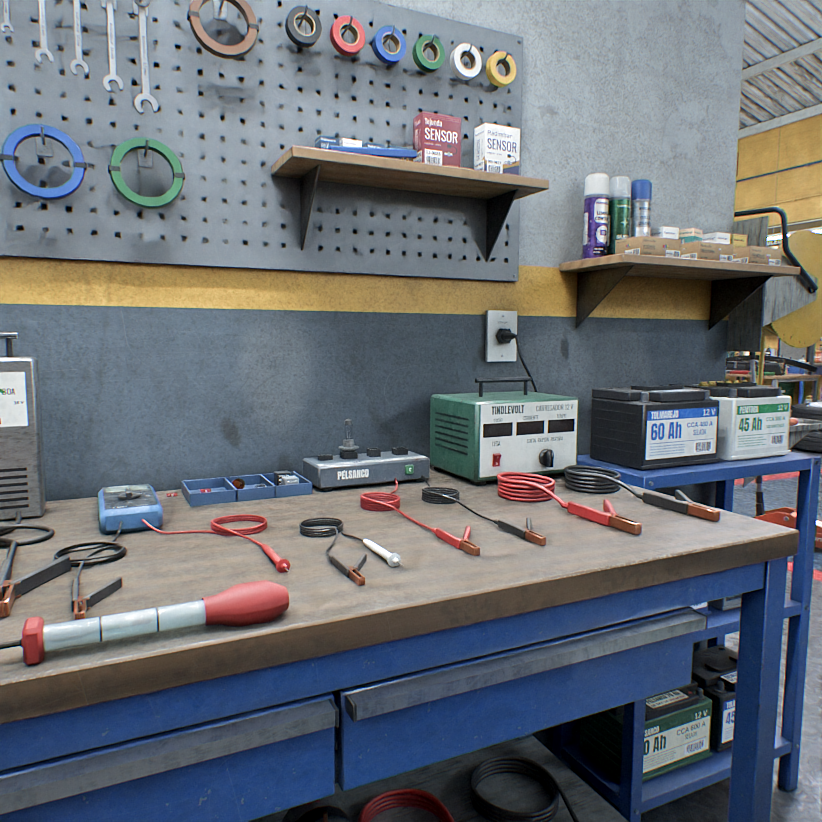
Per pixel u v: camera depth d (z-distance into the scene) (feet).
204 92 4.042
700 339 6.175
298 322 4.490
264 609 2.208
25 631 1.925
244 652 2.149
